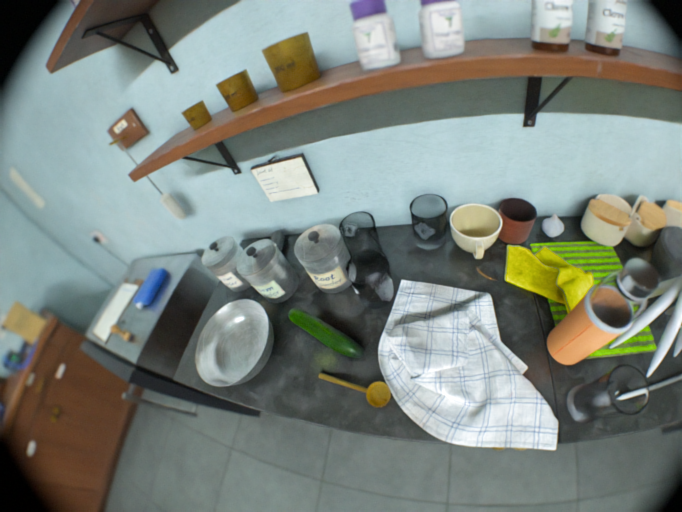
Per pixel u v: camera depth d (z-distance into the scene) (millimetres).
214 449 1155
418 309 473
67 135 497
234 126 299
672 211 320
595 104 297
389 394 382
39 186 731
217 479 1036
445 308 458
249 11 289
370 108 414
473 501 749
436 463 896
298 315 500
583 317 246
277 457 1072
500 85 332
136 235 932
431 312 461
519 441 283
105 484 1003
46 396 810
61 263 1280
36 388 767
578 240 453
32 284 1048
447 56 212
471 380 361
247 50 345
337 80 250
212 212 725
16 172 649
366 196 588
